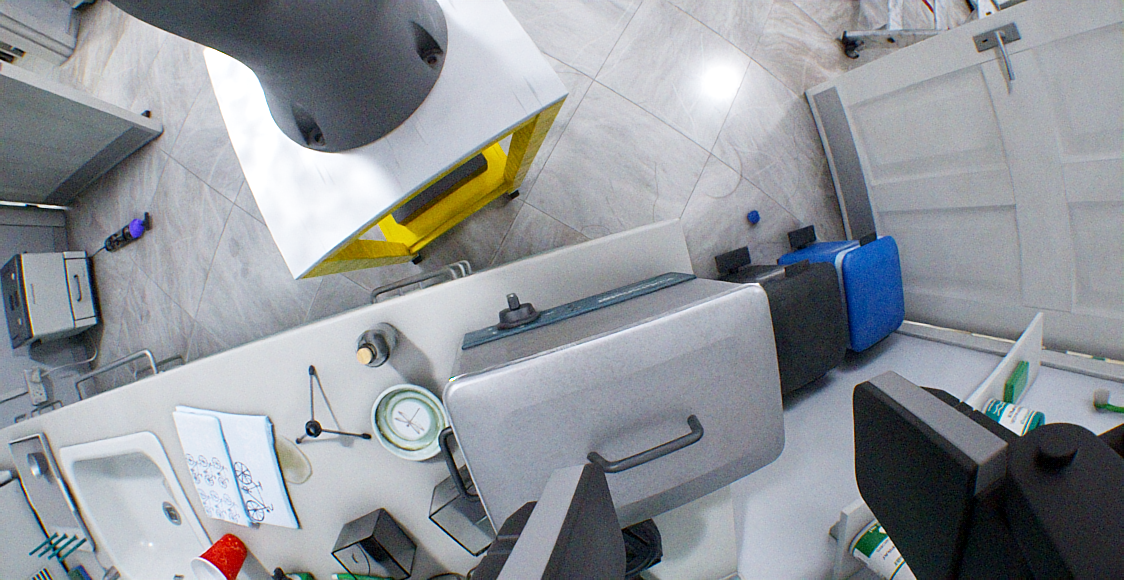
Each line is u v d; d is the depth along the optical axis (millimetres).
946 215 1032
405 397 519
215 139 1222
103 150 944
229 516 471
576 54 1412
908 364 1061
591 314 446
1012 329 794
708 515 602
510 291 542
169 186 1192
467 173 1070
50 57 824
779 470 896
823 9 1564
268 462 489
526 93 500
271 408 500
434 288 530
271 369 498
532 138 663
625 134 1450
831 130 1480
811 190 1572
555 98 505
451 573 543
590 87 1425
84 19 947
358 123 431
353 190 476
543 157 1415
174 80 1155
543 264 546
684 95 1474
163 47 1122
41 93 446
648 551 396
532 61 498
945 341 1039
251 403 494
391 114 451
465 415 328
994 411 488
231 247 1262
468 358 398
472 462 332
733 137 1509
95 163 972
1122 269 355
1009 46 545
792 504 758
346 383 516
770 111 1530
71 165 845
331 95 367
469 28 484
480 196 1177
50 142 638
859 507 469
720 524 608
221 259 1256
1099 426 314
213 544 440
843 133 1418
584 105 1425
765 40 1518
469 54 487
